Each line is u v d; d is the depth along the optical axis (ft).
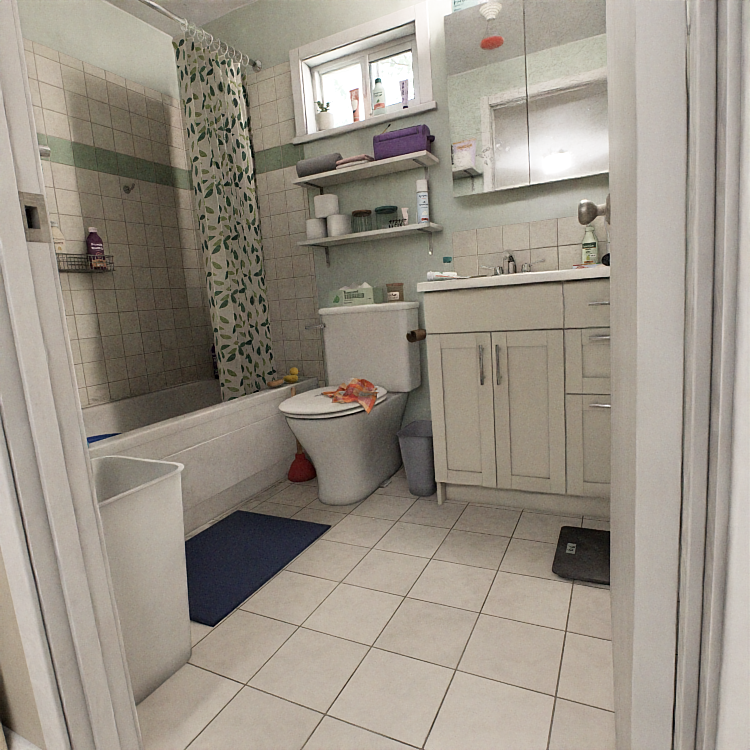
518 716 2.946
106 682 2.566
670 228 1.251
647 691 1.475
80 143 6.990
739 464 0.928
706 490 1.081
